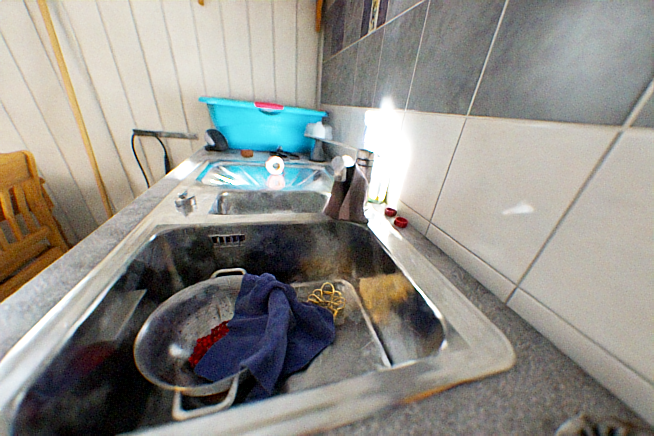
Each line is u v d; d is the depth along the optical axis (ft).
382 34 2.019
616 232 0.719
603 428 0.650
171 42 3.410
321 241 1.705
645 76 0.648
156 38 3.345
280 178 2.483
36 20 2.961
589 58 0.756
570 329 0.845
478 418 0.637
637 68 0.661
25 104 3.308
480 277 1.199
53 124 3.496
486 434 0.606
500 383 0.732
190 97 3.797
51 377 0.646
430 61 1.466
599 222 0.755
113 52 3.304
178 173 2.205
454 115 1.308
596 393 0.738
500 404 0.676
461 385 0.711
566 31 0.809
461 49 1.235
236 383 0.885
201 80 3.727
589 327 0.793
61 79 3.284
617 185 0.711
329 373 1.241
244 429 0.551
